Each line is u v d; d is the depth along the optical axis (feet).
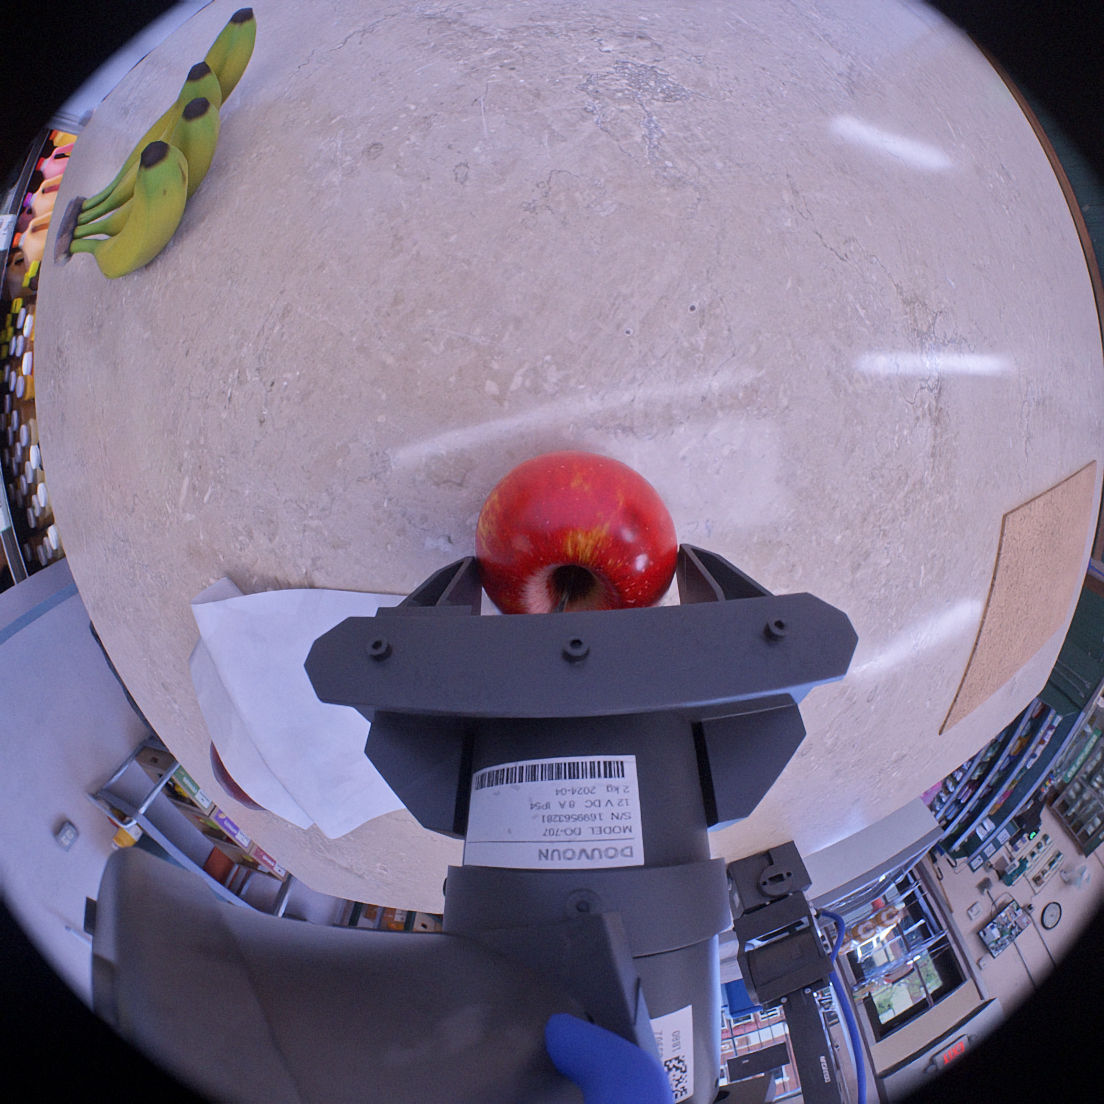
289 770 0.580
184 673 0.740
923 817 2.113
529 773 0.214
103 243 0.246
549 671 0.209
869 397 0.523
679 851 0.177
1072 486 0.531
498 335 0.508
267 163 0.353
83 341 0.407
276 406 0.529
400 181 0.409
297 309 0.475
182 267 0.408
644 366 0.523
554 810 0.191
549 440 0.560
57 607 2.077
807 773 0.856
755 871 0.962
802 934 0.627
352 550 0.616
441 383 0.530
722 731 0.263
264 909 3.273
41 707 1.401
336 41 0.226
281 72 0.239
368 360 0.513
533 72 0.326
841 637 0.197
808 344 0.500
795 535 0.610
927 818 2.070
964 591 0.666
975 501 0.582
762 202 0.416
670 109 0.355
